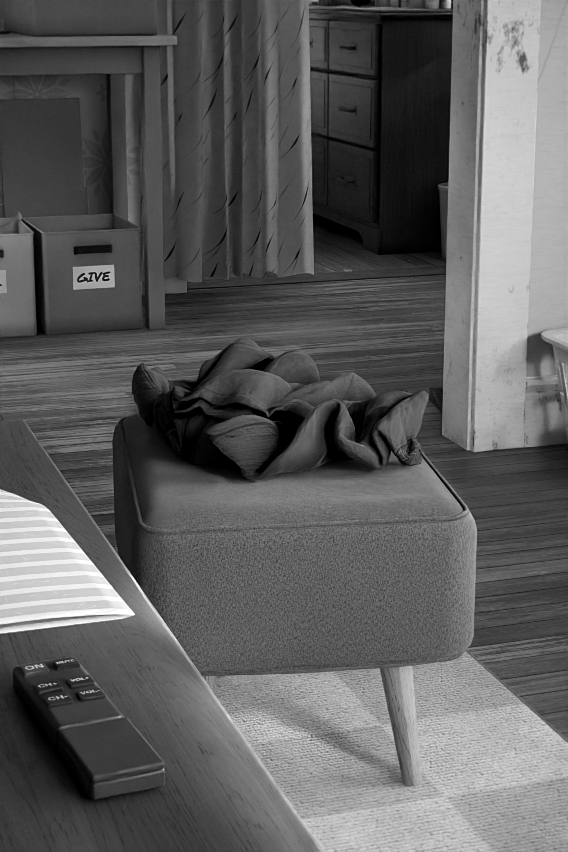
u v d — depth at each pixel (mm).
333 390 1970
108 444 3319
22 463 1659
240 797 986
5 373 3908
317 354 4107
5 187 4624
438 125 5518
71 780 1007
